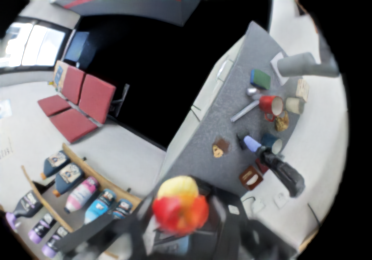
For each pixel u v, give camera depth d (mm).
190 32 983
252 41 265
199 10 834
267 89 293
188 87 1204
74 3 454
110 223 52
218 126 407
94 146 854
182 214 87
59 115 767
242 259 109
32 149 390
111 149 949
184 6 596
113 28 1080
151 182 849
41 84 1029
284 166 138
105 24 1062
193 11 857
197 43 1019
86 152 745
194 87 1192
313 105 180
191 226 76
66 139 669
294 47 263
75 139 715
